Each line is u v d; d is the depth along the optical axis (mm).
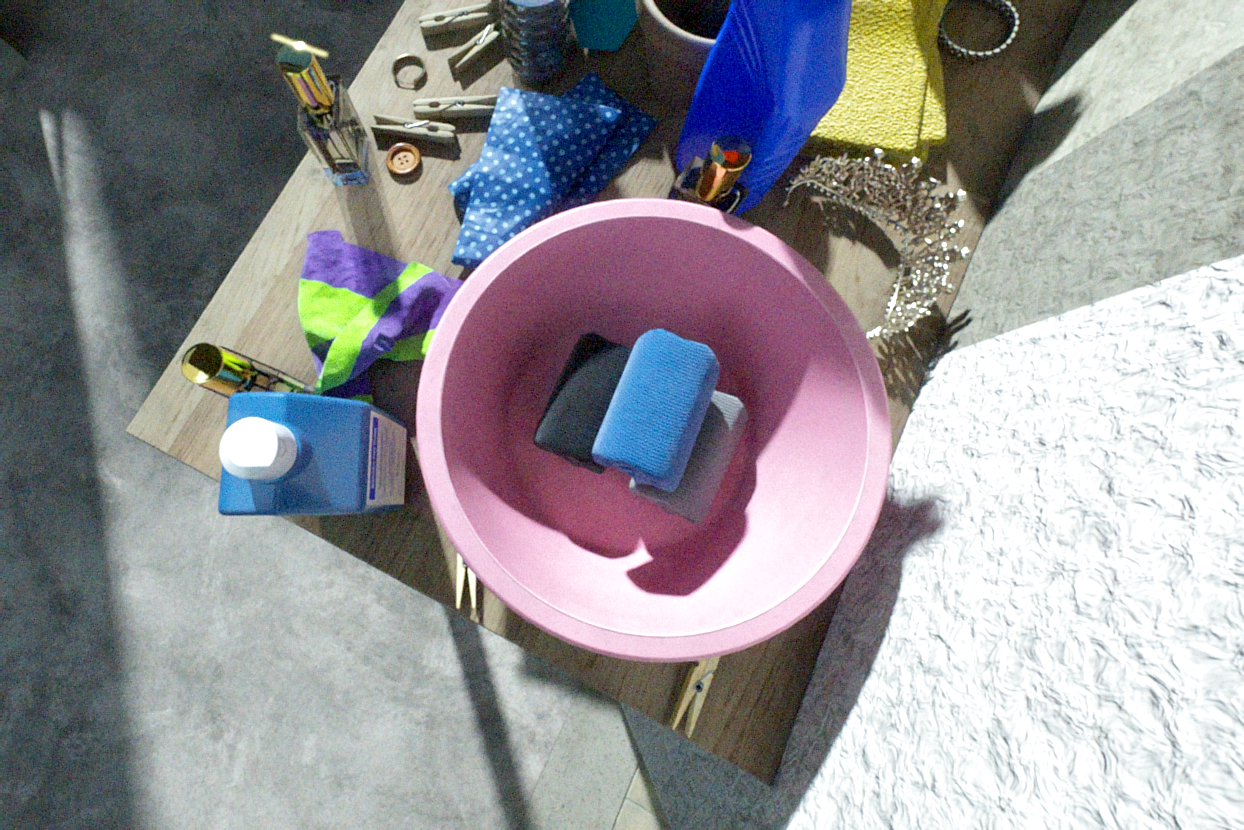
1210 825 192
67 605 1144
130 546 1165
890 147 464
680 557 404
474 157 497
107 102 1386
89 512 1182
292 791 1066
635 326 457
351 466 328
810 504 361
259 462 274
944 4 471
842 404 360
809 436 382
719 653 317
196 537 1166
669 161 492
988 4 516
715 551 393
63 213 1326
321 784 1067
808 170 459
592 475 434
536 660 1104
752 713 401
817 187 475
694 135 439
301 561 1152
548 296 415
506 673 1100
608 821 1045
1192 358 263
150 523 1174
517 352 431
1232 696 200
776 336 397
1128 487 259
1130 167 357
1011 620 280
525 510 412
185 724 1094
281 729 1088
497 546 344
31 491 1193
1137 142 363
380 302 444
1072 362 320
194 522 1172
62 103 1387
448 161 497
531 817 1049
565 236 376
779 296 380
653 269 413
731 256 382
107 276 1291
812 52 322
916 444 417
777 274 371
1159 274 299
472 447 382
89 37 1424
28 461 1207
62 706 1107
